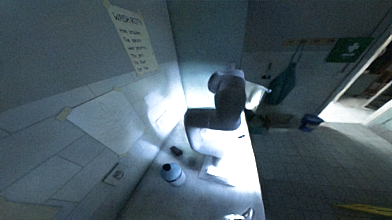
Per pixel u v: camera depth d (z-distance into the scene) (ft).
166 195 1.644
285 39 3.922
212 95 3.570
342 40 3.470
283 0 3.214
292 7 3.291
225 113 0.847
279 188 3.774
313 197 3.414
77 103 0.946
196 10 2.082
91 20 0.949
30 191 0.689
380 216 2.770
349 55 3.616
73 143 0.938
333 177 3.886
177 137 2.784
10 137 0.608
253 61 4.782
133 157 1.695
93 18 0.961
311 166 4.358
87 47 0.960
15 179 0.627
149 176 1.930
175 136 2.821
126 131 1.523
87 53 0.968
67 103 0.876
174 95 2.984
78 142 0.976
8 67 0.575
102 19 1.038
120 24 1.231
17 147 0.636
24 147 0.664
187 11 2.117
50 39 0.725
